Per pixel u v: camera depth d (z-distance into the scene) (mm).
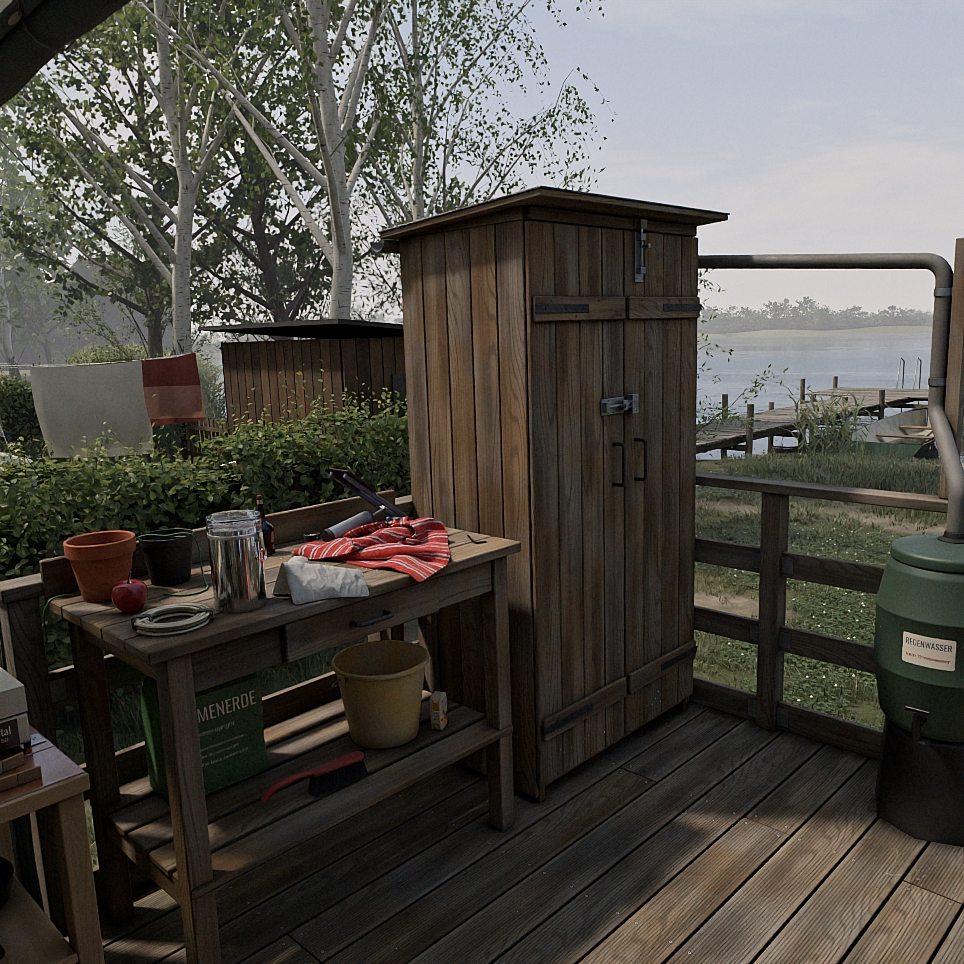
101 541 2044
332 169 10591
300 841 1950
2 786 1421
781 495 2886
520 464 2451
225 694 2153
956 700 2262
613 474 2704
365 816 2595
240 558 1829
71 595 2008
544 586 2511
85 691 2036
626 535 2792
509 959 1984
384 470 5428
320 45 10717
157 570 2057
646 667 2938
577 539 2603
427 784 2766
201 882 1785
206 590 2023
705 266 2986
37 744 1585
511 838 2465
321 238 11749
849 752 2877
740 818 2524
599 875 2278
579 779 2765
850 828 2447
